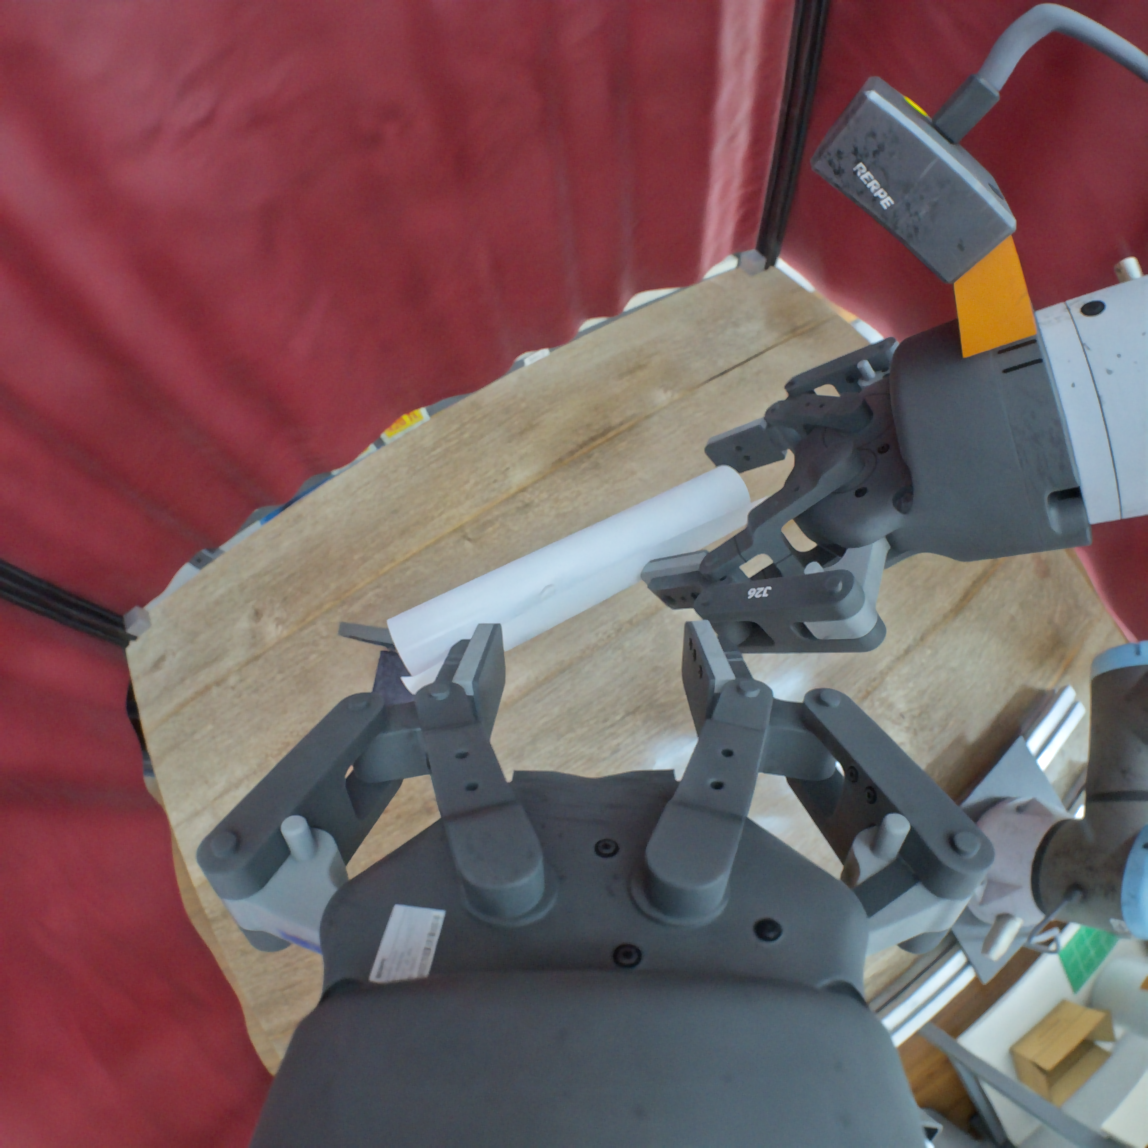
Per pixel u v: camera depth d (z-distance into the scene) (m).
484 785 0.083
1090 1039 0.562
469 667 0.133
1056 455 0.088
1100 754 0.249
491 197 0.455
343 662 0.541
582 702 0.502
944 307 0.502
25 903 0.252
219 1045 0.338
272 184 0.332
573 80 0.376
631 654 0.515
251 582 0.592
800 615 0.139
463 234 0.463
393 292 0.490
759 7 0.357
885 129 0.068
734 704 0.111
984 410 0.100
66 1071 0.171
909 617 0.495
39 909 0.263
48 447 0.368
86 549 0.468
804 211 0.609
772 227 0.633
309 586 0.580
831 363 0.204
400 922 0.062
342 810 0.097
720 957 0.056
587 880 0.071
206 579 0.602
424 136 0.354
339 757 0.097
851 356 0.195
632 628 0.525
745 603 0.155
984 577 0.499
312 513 0.618
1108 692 0.258
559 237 0.526
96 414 0.378
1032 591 0.484
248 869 0.069
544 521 0.579
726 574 0.178
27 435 0.342
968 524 0.116
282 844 0.078
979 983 0.916
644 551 0.213
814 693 0.112
